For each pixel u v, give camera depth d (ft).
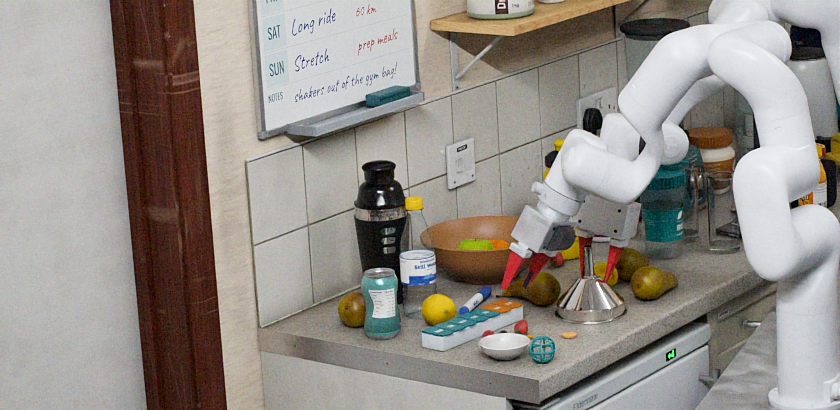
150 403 13.069
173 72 12.439
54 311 12.434
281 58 13.152
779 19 13.271
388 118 14.037
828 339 11.491
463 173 14.681
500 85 14.965
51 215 12.340
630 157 12.917
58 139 12.322
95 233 12.625
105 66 12.550
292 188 13.369
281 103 13.194
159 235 12.754
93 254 12.629
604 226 12.991
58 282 12.435
